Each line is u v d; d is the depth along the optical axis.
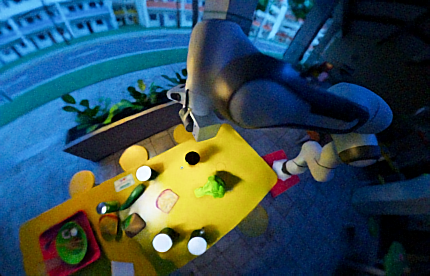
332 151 0.305
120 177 0.486
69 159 0.967
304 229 0.937
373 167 1.777
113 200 0.409
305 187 1.300
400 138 1.911
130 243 0.314
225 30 0.108
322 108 0.087
